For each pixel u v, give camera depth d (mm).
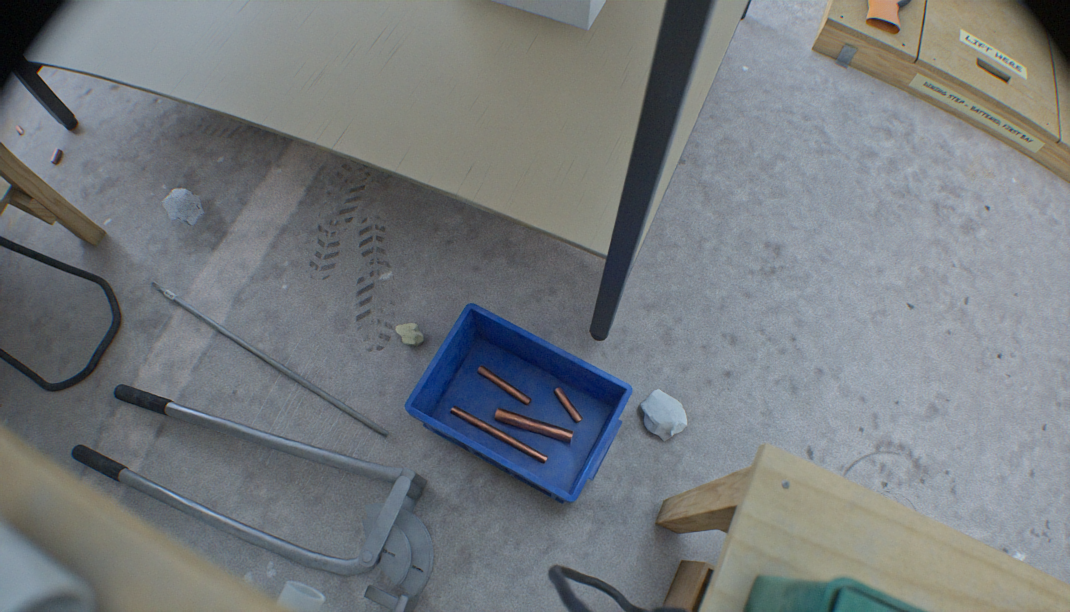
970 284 1054
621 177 834
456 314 1022
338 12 922
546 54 895
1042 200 1115
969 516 937
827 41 1164
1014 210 1104
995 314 1038
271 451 955
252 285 1034
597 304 877
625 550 920
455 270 1045
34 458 172
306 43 902
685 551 920
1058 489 949
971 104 1116
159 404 937
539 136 851
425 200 1082
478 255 1053
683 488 946
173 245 1056
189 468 945
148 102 1153
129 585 158
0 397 974
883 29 1109
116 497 930
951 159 1133
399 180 1094
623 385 866
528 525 928
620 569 912
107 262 1047
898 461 961
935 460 962
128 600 157
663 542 924
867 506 494
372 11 921
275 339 1007
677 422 928
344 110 863
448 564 911
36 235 1066
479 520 930
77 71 906
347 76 882
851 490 498
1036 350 1020
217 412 971
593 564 914
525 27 911
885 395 992
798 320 1027
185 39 911
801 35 1213
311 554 861
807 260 1059
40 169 1112
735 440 968
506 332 913
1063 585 475
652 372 998
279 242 1057
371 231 1064
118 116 1144
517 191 826
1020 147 1137
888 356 1011
